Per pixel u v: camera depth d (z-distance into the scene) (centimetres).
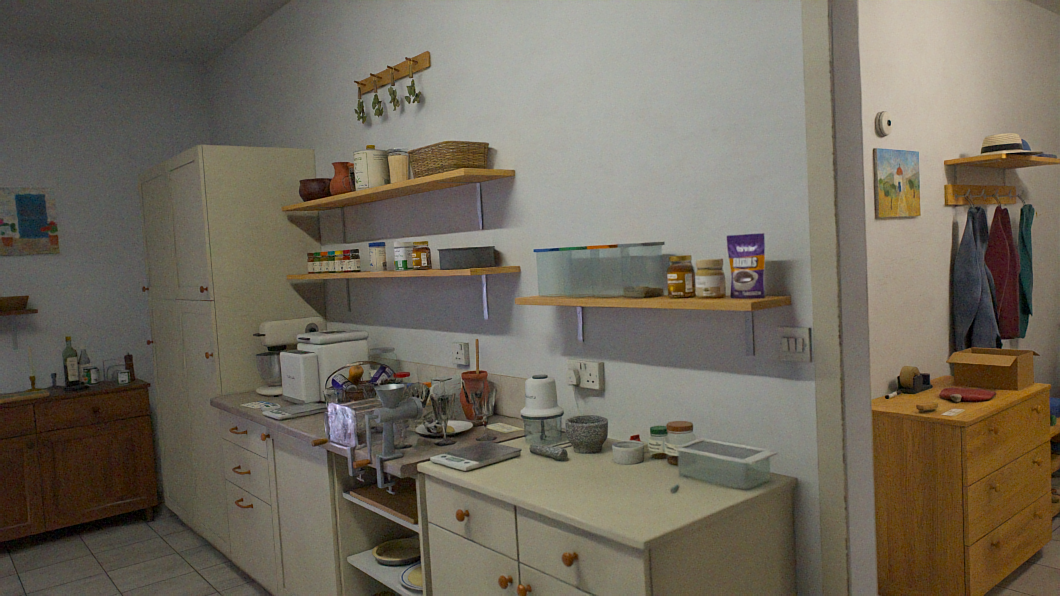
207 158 365.5
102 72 485.8
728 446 199.8
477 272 262.7
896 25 349.6
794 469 195.5
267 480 326.1
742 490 187.1
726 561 178.6
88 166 481.3
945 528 297.4
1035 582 323.7
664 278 223.7
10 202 454.2
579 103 245.1
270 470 322.4
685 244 216.7
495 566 203.5
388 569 266.4
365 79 347.9
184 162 381.1
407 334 340.7
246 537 353.5
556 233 258.6
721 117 204.0
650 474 204.4
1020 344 448.1
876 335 340.1
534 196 265.9
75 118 476.6
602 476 205.1
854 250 185.7
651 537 160.5
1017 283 400.7
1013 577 329.4
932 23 372.6
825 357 185.1
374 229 356.4
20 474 423.6
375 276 312.9
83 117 479.3
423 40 311.8
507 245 279.8
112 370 484.7
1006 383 338.1
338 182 347.5
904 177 351.4
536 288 269.0
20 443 423.0
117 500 454.1
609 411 245.8
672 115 216.6
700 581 172.6
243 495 352.0
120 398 454.1
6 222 453.0
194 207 377.0
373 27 342.2
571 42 245.7
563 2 247.0
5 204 452.6
